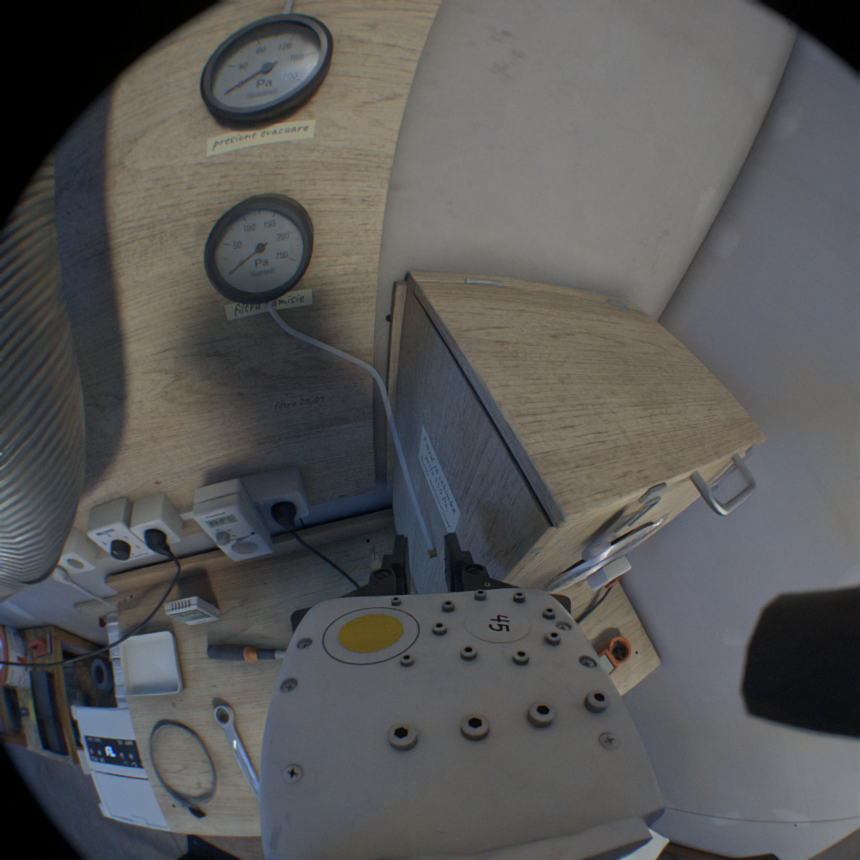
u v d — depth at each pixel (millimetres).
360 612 98
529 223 266
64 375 57
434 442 276
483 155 186
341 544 586
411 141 155
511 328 225
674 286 414
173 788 180
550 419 171
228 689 358
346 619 93
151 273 116
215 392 245
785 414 319
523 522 169
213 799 214
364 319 276
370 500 576
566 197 246
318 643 79
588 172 222
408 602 107
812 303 228
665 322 463
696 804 465
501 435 172
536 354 210
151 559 375
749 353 346
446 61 90
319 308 243
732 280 326
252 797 255
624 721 58
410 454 369
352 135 123
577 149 195
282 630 458
